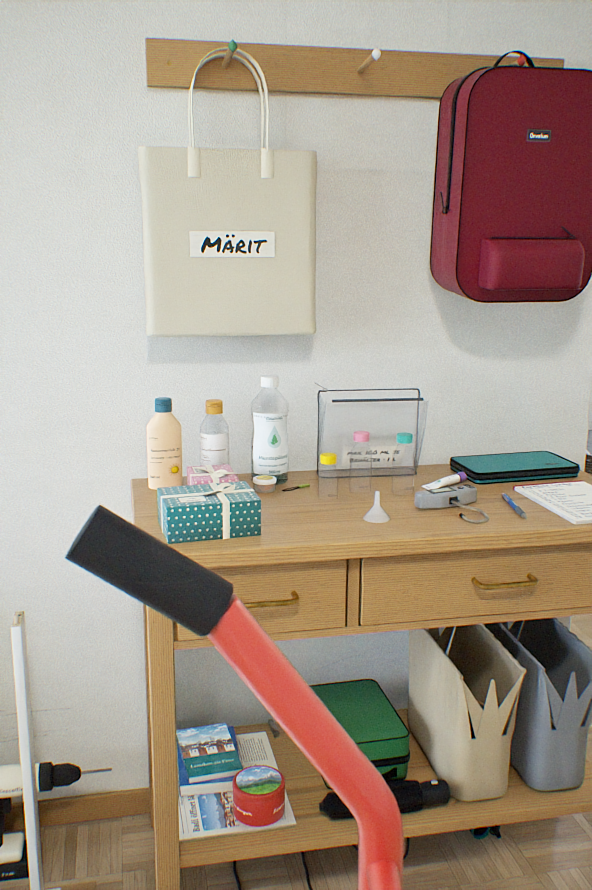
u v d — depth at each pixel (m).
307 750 0.459
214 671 1.870
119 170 1.599
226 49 1.522
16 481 1.692
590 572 1.514
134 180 1.608
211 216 1.560
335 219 1.699
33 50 1.525
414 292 1.765
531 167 1.541
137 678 1.838
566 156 1.547
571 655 1.737
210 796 1.639
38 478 1.699
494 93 1.488
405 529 1.439
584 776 1.719
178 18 1.560
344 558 1.381
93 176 1.592
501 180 1.537
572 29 1.706
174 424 1.623
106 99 1.567
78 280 1.629
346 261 1.722
